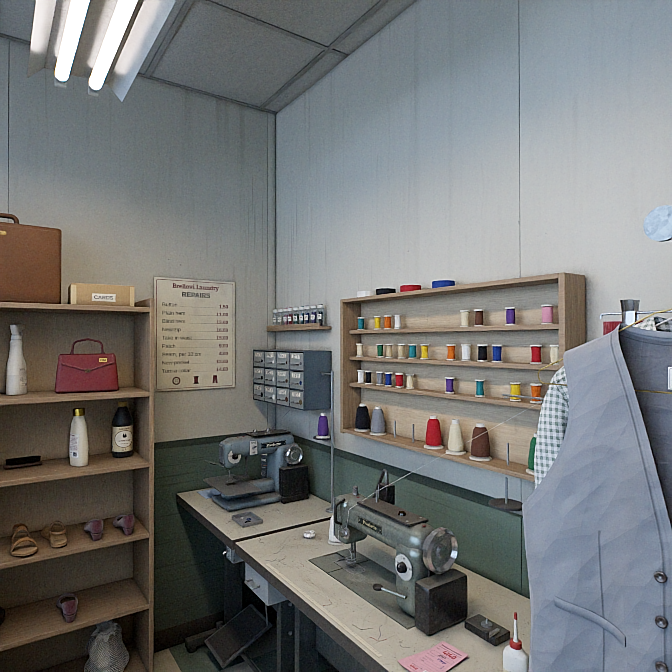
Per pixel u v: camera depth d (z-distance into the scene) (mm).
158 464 2456
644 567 669
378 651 1218
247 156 2735
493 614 1383
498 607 1419
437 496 1787
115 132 2360
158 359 2451
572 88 1376
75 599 2146
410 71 1915
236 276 2693
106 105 2339
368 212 2126
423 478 1842
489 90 1608
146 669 2155
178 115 2526
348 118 2250
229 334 2657
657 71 1199
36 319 2163
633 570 680
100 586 2279
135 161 2409
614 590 712
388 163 2019
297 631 1946
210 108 2620
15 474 1938
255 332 2752
